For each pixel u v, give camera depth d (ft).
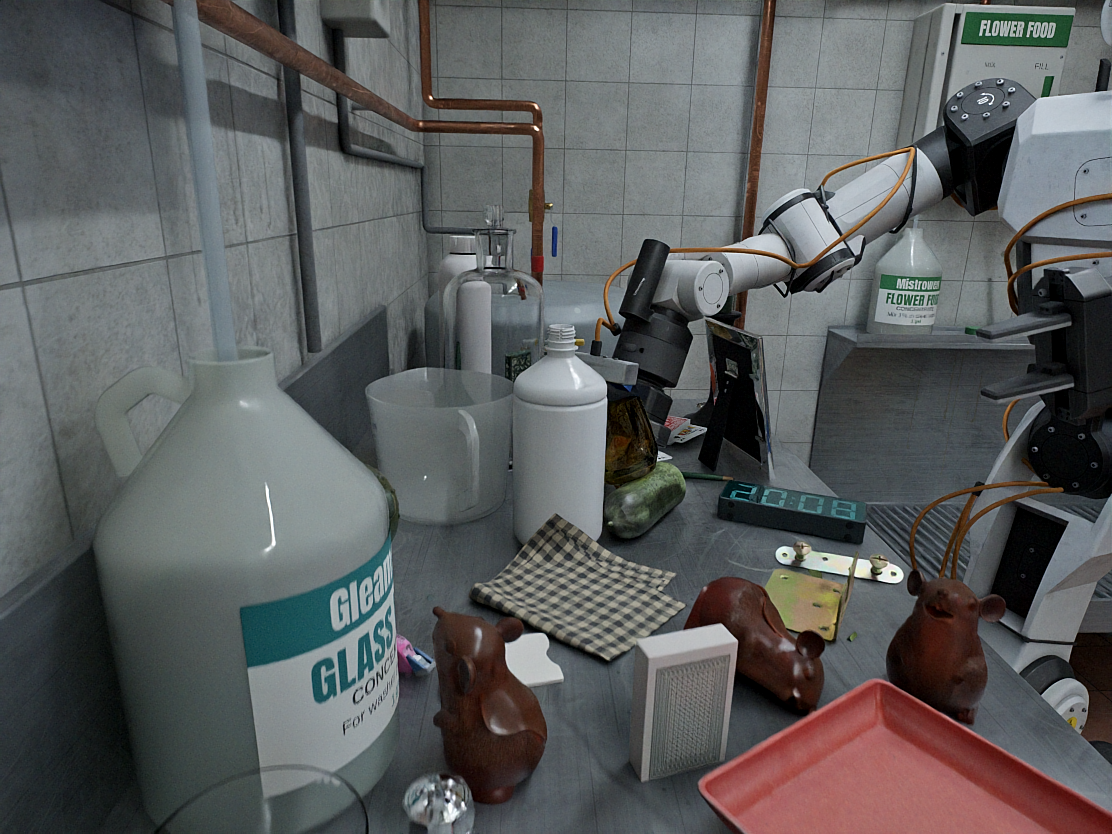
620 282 6.113
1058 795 1.364
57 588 1.217
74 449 1.313
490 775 1.401
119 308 1.455
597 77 5.628
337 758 1.321
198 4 1.453
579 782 1.479
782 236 3.293
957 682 1.618
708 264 2.821
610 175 5.851
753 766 1.425
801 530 2.586
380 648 1.379
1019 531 3.234
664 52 5.595
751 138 5.674
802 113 5.771
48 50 1.235
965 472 6.762
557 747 1.571
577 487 2.309
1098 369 1.831
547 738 1.596
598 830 1.368
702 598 1.789
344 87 2.609
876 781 1.461
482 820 1.385
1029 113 2.871
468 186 5.830
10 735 1.107
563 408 2.222
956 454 6.702
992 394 1.900
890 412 6.549
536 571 2.261
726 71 5.655
